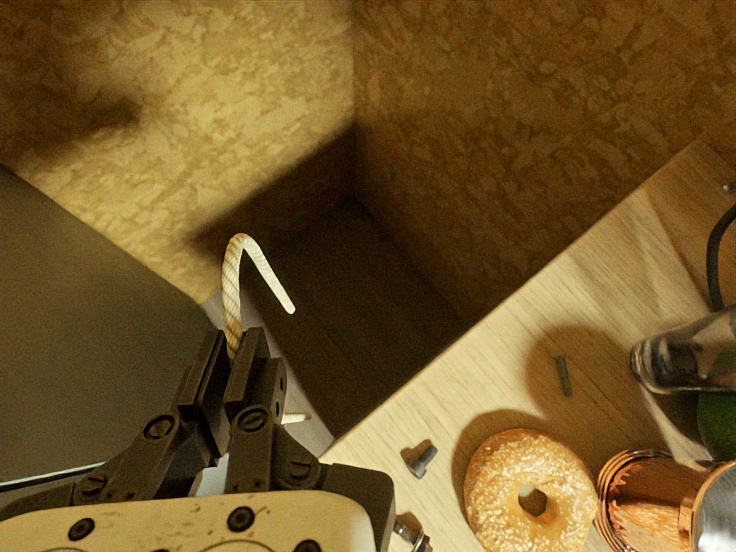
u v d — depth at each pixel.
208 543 0.102
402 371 1.209
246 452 0.132
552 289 0.361
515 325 0.353
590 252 0.371
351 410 1.179
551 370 0.344
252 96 0.735
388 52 0.725
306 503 0.110
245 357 0.162
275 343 1.220
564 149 0.547
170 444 0.137
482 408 0.335
